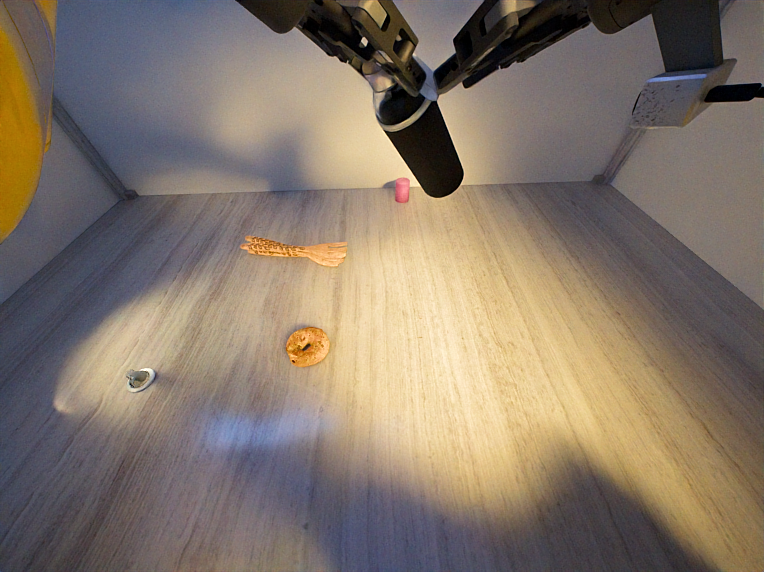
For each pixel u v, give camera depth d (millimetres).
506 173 1018
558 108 859
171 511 413
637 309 642
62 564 377
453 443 465
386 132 334
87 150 897
